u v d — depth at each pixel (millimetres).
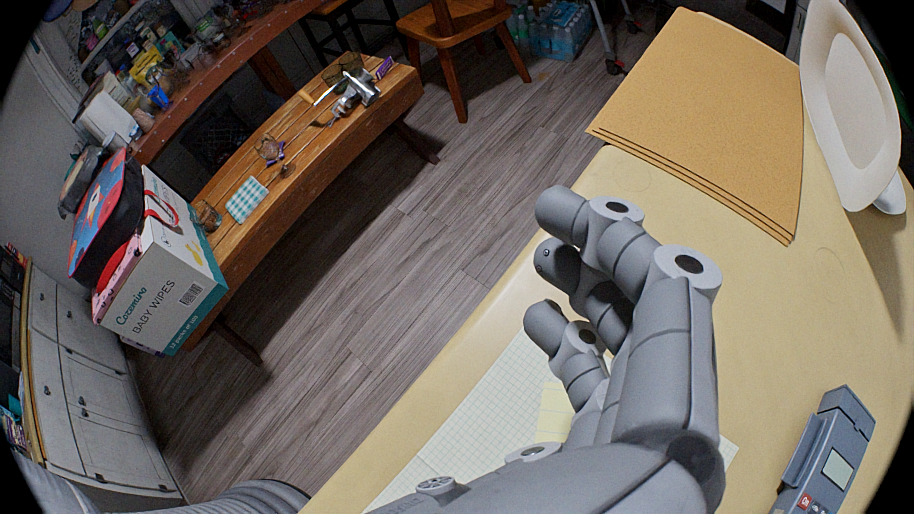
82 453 672
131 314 724
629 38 1756
